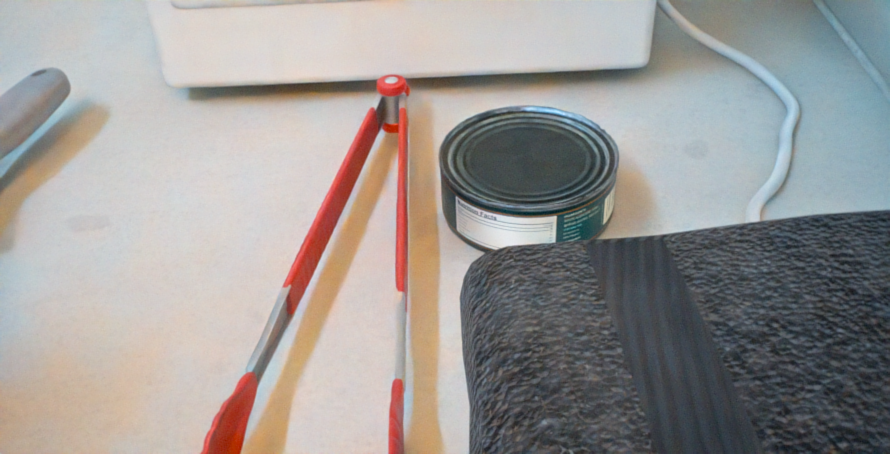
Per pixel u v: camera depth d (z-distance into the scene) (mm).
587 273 252
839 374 216
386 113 517
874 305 234
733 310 236
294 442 357
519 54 533
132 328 411
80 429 367
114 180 501
